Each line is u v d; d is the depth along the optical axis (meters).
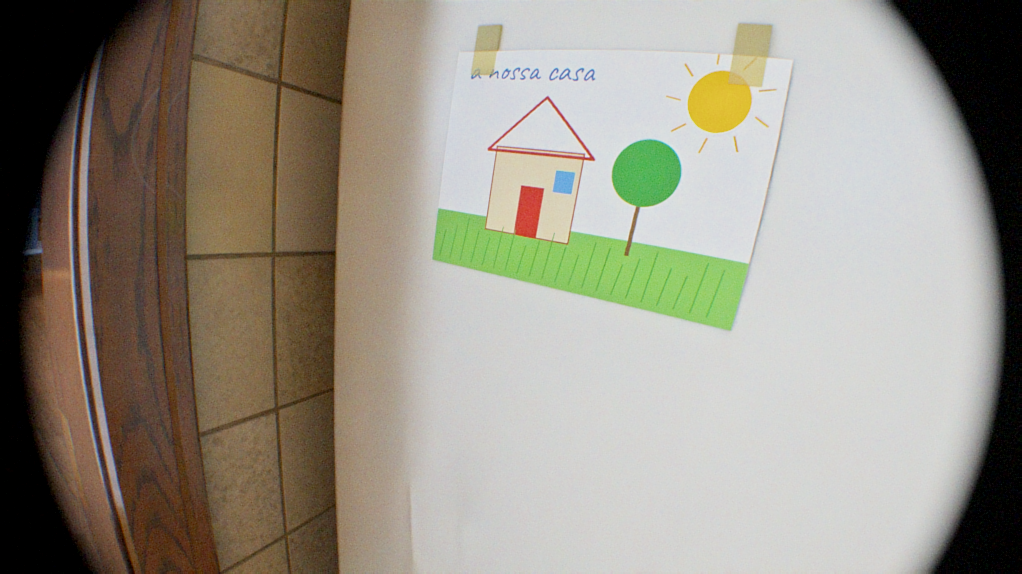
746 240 0.225
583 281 0.271
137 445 0.280
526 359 0.300
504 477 0.323
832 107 0.198
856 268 0.204
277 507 0.420
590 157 0.258
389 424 0.371
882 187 0.193
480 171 0.294
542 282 0.284
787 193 0.215
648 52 0.234
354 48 0.334
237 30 0.300
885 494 0.208
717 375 0.244
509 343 0.304
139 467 0.282
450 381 0.334
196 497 0.322
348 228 0.362
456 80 0.292
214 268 0.328
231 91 0.309
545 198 0.275
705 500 0.256
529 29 0.265
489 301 0.307
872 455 0.210
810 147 0.206
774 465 0.235
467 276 0.313
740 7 0.210
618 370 0.271
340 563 0.439
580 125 0.258
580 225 0.267
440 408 0.342
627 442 0.274
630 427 0.272
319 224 0.412
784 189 0.215
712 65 0.220
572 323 0.280
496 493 0.328
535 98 0.268
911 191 0.187
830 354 0.215
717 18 0.216
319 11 0.359
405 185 0.328
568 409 0.290
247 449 0.380
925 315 0.191
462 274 0.315
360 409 0.386
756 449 0.239
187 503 0.317
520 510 0.320
